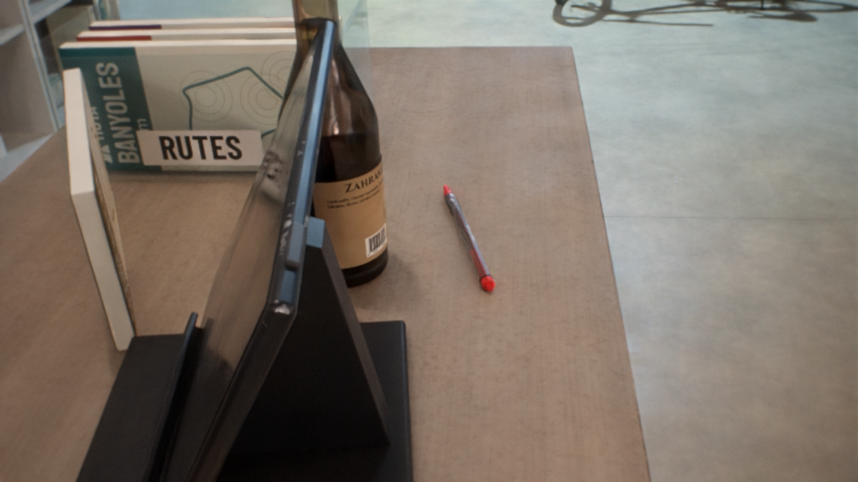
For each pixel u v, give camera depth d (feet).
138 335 1.626
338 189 1.597
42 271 1.838
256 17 2.204
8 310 1.713
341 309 1.157
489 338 1.579
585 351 1.536
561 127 2.389
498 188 2.088
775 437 6.500
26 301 1.739
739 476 6.179
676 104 12.234
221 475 1.260
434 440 1.358
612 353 1.528
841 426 6.565
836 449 6.359
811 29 15.040
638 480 1.268
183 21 2.202
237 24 2.174
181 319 1.666
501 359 1.526
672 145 11.056
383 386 1.421
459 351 1.550
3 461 1.346
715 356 7.367
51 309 1.711
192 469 0.803
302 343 1.184
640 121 11.753
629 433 1.354
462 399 1.439
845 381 7.012
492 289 1.697
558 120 2.432
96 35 2.132
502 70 2.802
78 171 1.475
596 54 14.197
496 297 1.692
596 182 2.100
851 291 8.112
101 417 1.380
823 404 6.788
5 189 2.191
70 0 8.665
